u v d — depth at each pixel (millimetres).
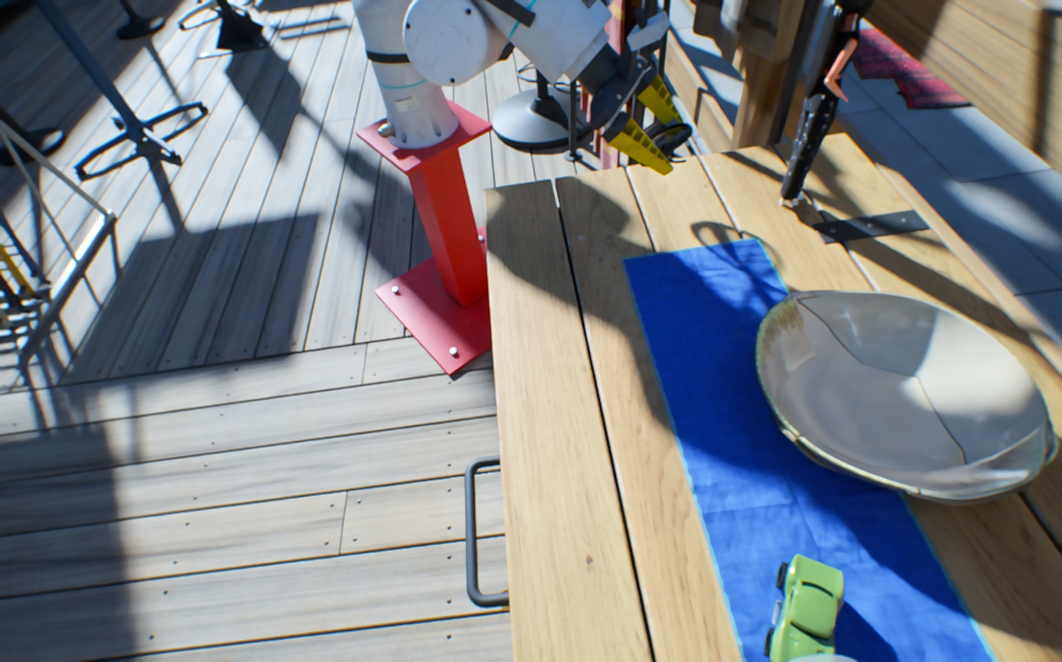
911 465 495
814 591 413
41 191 2246
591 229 773
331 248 1769
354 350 1474
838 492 497
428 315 1507
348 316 1560
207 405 1416
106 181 2233
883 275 654
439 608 1032
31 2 4123
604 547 493
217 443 1336
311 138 2250
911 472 482
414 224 1796
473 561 509
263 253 1796
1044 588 431
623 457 546
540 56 594
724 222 748
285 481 1245
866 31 2233
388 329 1508
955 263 652
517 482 543
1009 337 579
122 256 1883
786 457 524
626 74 604
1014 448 454
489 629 998
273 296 1655
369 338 1495
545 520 515
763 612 444
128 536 1206
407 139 1092
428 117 1070
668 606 456
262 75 2722
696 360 608
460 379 1369
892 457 506
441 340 1442
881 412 536
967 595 434
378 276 1654
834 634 428
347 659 995
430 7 582
